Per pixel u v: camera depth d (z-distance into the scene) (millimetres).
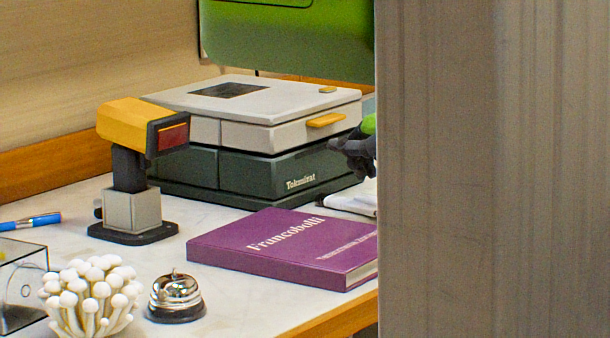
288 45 924
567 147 847
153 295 1463
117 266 1413
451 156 808
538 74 807
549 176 834
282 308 1491
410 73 814
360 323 1511
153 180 1938
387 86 827
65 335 1386
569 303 878
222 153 1848
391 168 838
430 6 796
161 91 1957
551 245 848
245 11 921
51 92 1962
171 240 1730
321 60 921
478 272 813
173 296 1451
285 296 1526
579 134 856
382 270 859
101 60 2030
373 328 1624
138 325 1451
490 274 808
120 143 1704
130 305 1415
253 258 1592
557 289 862
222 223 1793
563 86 832
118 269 1397
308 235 1655
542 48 807
